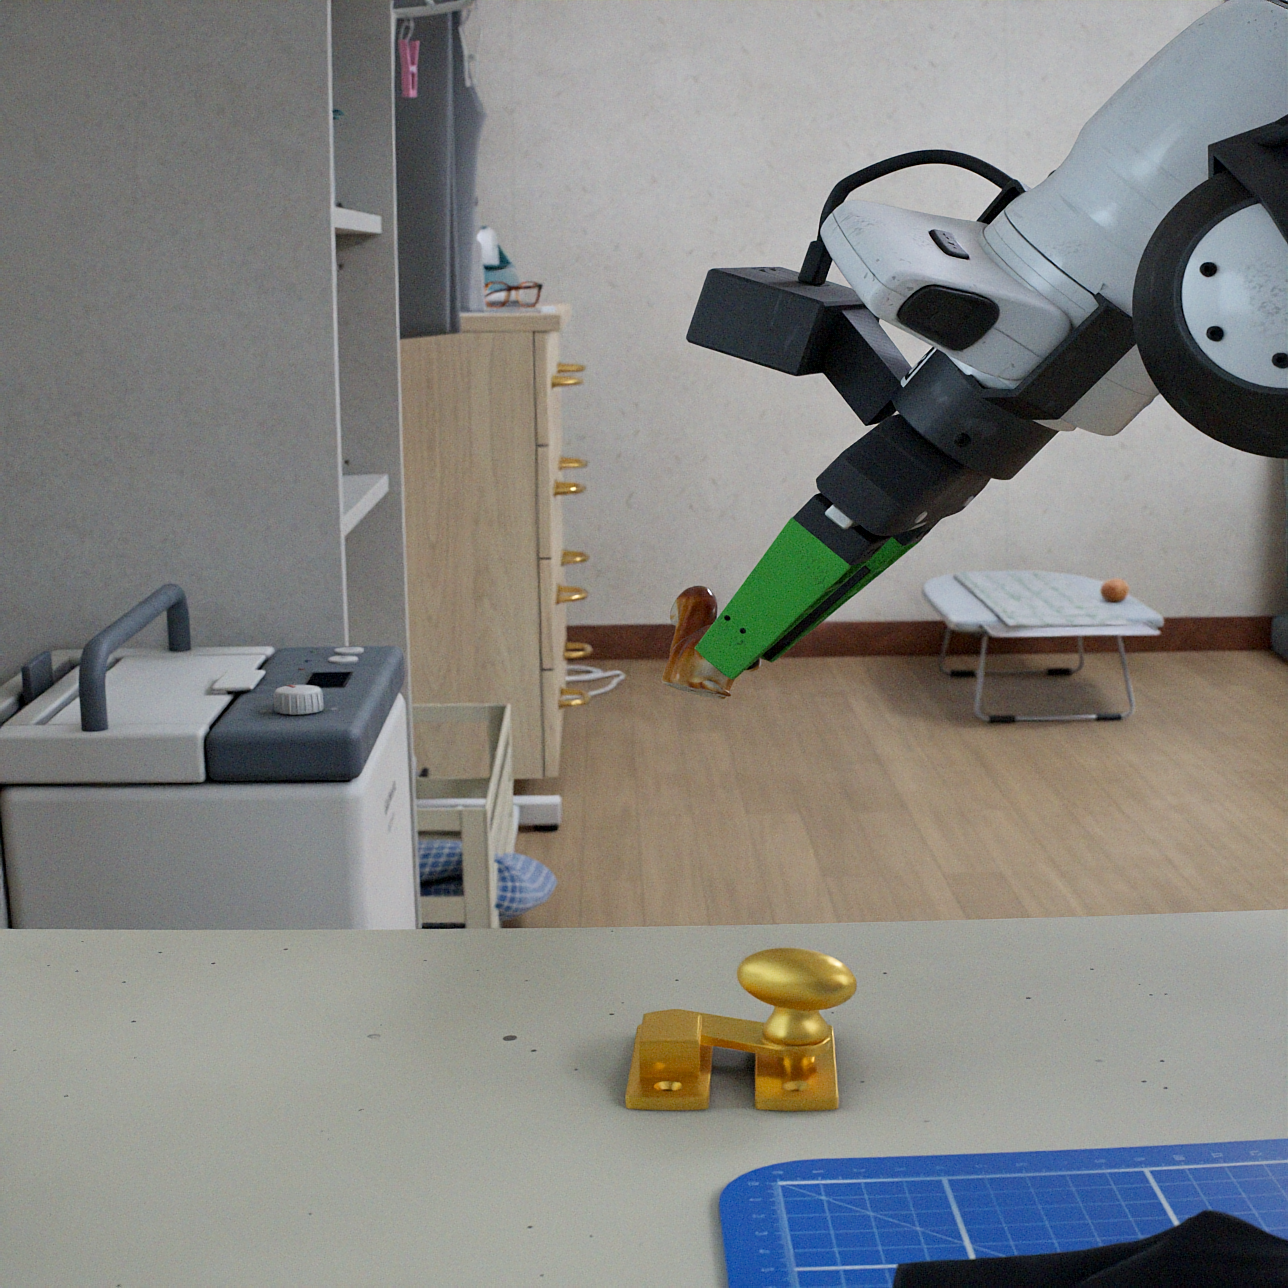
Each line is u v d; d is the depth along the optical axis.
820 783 3.338
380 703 1.401
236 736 1.281
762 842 3.003
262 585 1.599
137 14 1.511
